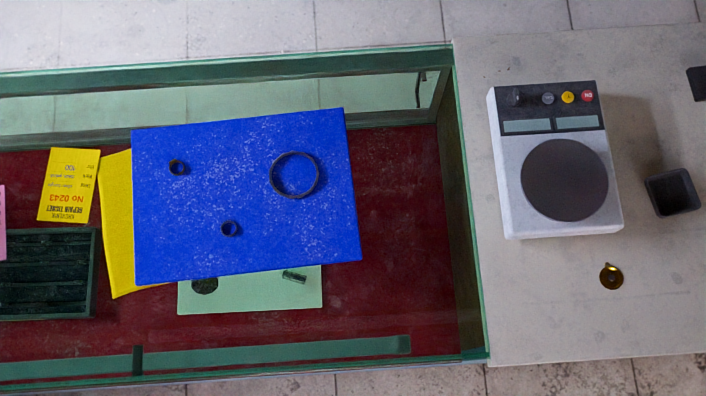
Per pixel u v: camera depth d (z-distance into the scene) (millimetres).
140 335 1041
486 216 857
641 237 847
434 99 1042
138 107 1912
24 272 1053
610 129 889
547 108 854
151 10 2001
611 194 822
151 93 1924
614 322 818
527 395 1682
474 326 904
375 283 1061
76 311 1035
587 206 802
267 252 836
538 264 839
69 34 1980
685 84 906
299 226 846
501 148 841
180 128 883
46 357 1032
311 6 2000
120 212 860
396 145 1126
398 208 1095
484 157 879
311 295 1048
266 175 865
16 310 1036
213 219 848
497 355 808
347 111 1903
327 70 925
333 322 1044
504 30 1972
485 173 873
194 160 871
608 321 818
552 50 922
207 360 817
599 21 1978
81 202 864
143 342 1038
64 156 882
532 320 819
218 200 855
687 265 837
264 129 883
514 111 853
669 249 843
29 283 1059
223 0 2008
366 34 1972
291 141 878
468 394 1683
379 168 1115
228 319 1047
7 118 1906
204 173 866
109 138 1117
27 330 1044
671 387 1684
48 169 878
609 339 812
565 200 804
